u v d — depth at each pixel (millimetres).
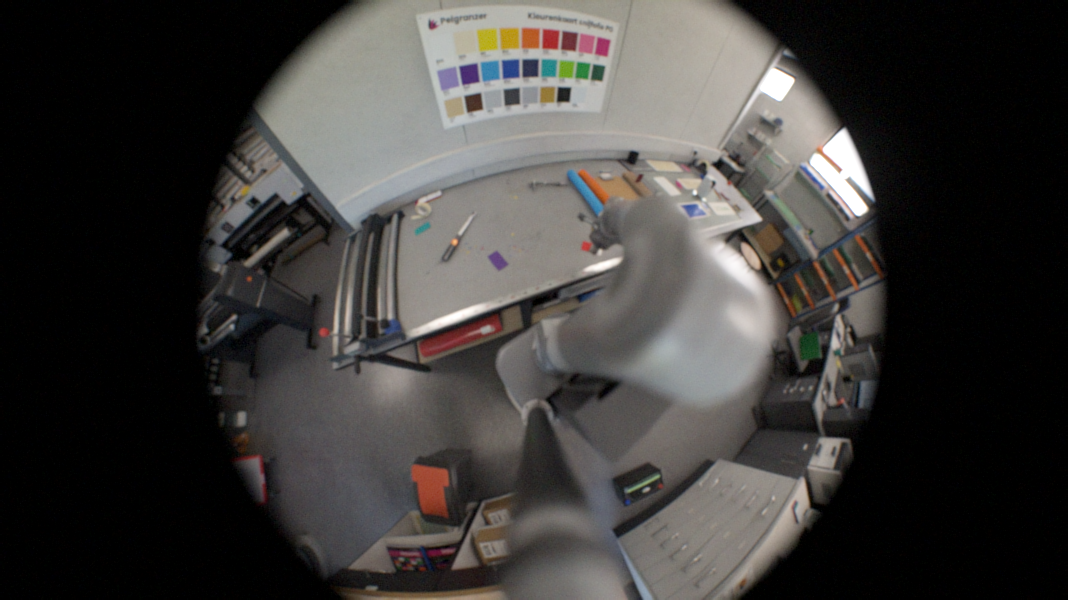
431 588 268
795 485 359
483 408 1347
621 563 796
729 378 70
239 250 1008
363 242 668
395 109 496
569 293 972
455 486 769
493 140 835
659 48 492
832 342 845
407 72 394
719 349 66
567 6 325
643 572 483
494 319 1315
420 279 743
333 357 529
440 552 558
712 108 839
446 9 250
